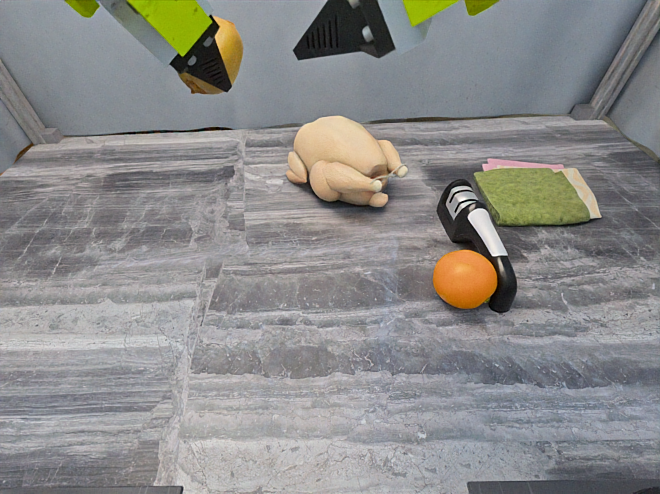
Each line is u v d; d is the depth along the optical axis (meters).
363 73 0.714
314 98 0.753
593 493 0.270
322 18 0.164
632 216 0.537
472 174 0.634
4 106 0.730
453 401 0.357
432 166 0.657
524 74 0.718
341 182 0.513
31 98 0.752
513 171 0.607
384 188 0.571
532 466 0.315
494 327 0.414
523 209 0.533
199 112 0.782
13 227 0.586
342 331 0.420
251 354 0.404
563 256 0.487
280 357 0.400
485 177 0.602
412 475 0.314
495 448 0.326
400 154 0.692
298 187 0.629
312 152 0.561
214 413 0.359
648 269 0.464
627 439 0.326
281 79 0.729
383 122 1.016
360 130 0.545
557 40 0.675
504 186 0.569
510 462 0.318
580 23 0.654
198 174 0.674
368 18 0.136
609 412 0.343
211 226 0.565
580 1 0.628
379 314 0.434
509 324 0.416
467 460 0.320
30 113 0.752
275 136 0.766
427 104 0.777
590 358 0.382
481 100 0.759
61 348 0.421
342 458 0.326
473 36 0.670
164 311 0.452
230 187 0.639
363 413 0.353
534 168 0.611
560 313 0.424
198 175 0.672
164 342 0.420
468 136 0.729
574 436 0.330
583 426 0.336
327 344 0.409
